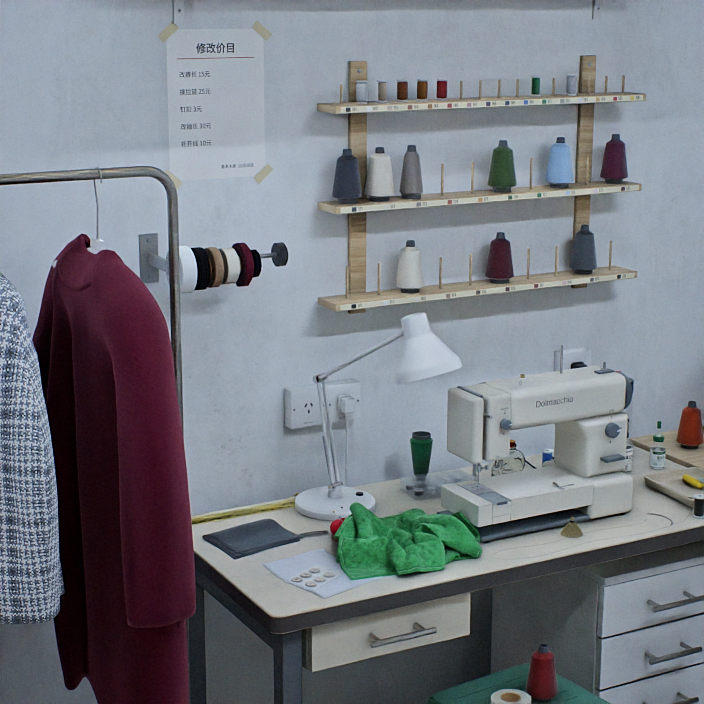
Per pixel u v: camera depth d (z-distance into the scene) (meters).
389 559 2.827
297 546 2.933
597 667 3.099
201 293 3.065
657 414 3.739
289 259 3.146
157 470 2.351
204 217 3.032
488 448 2.945
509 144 3.352
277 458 3.236
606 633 3.076
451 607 2.816
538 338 3.508
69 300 2.584
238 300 3.109
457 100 3.172
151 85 2.919
